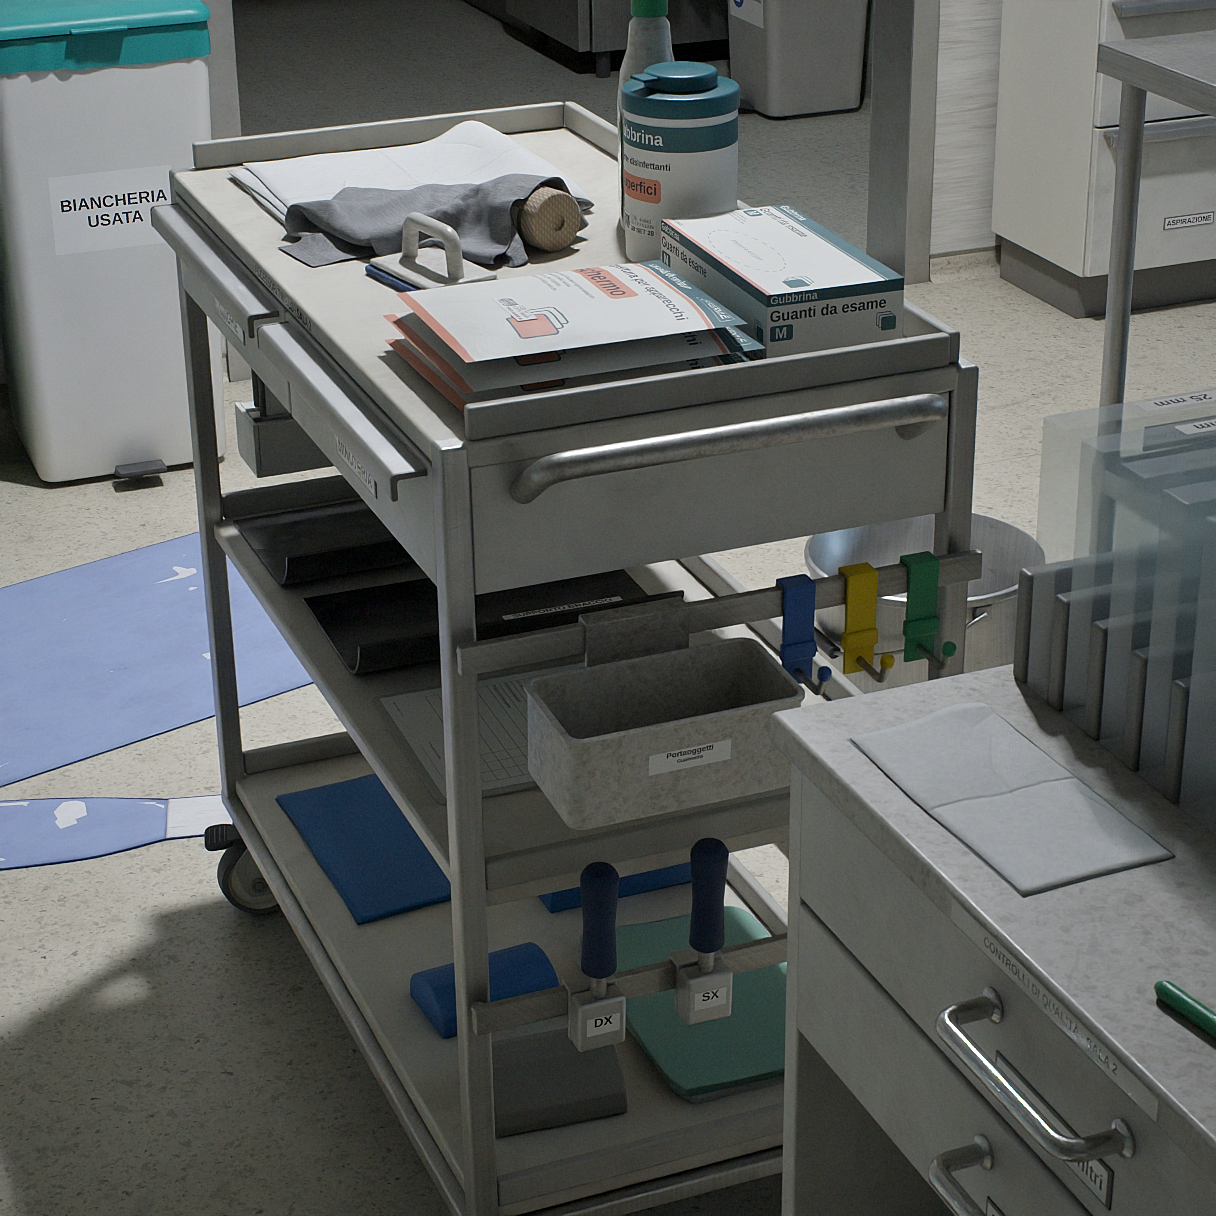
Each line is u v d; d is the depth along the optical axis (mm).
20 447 4484
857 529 3249
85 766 3406
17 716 3529
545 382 2041
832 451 2100
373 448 2044
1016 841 1414
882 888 1473
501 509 2004
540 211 2394
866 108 6622
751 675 2105
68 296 4169
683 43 7350
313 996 2897
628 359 2042
